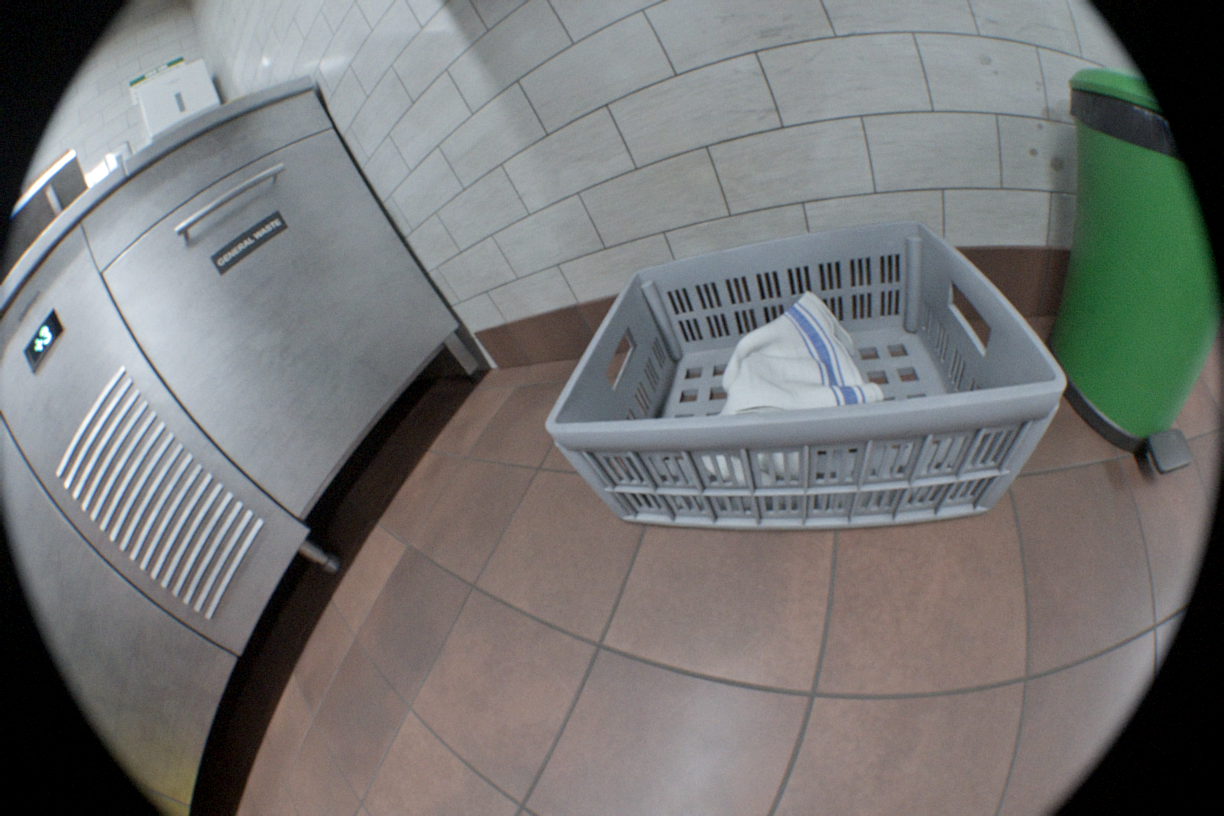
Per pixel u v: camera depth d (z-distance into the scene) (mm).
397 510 580
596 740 196
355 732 225
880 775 81
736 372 373
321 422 482
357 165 522
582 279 573
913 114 204
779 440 195
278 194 377
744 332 474
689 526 321
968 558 164
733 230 418
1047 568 99
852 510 223
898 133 231
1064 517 109
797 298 407
